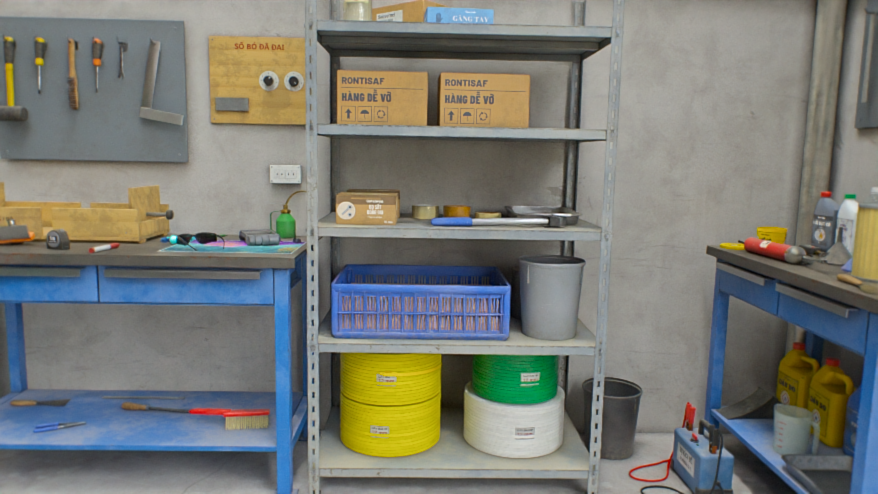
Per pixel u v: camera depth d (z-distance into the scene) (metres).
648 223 2.749
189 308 2.757
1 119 2.545
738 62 2.669
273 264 2.124
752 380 2.851
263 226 2.717
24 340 2.706
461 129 2.102
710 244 2.767
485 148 2.694
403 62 2.641
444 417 2.697
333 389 2.784
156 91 2.597
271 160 2.682
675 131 2.701
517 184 2.716
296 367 2.801
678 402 2.858
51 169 2.668
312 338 2.236
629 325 2.807
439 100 2.236
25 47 2.564
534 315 2.272
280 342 2.190
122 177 2.678
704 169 2.724
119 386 2.795
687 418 2.497
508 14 2.624
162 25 2.564
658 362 2.832
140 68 2.584
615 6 2.058
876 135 2.406
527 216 2.329
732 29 2.651
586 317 2.798
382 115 2.196
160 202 2.695
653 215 2.745
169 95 2.600
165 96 2.600
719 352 2.626
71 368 2.780
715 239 2.765
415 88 2.186
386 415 2.306
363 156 2.687
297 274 2.640
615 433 2.582
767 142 2.715
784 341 2.831
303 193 2.702
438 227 2.174
